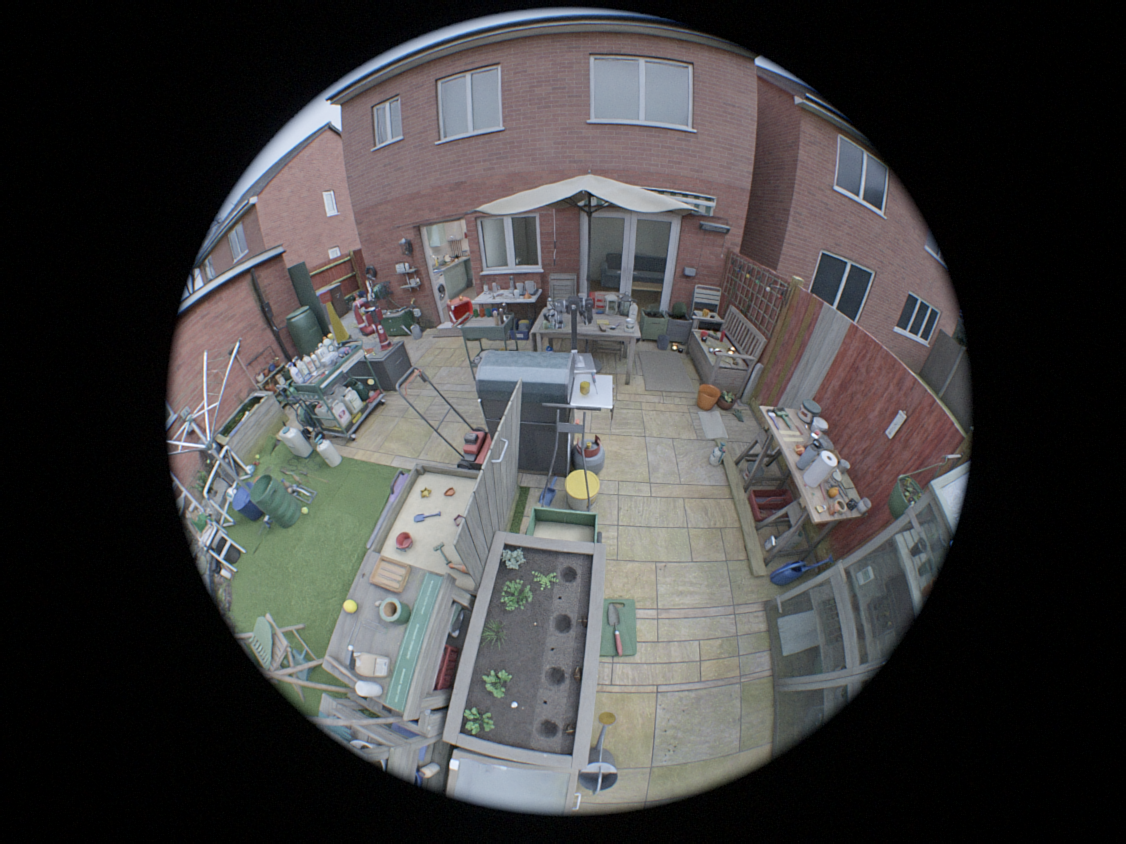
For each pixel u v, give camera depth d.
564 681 0.976
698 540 1.988
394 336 5.127
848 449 1.546
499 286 4.492
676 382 3.632
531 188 3.443
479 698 0.883
